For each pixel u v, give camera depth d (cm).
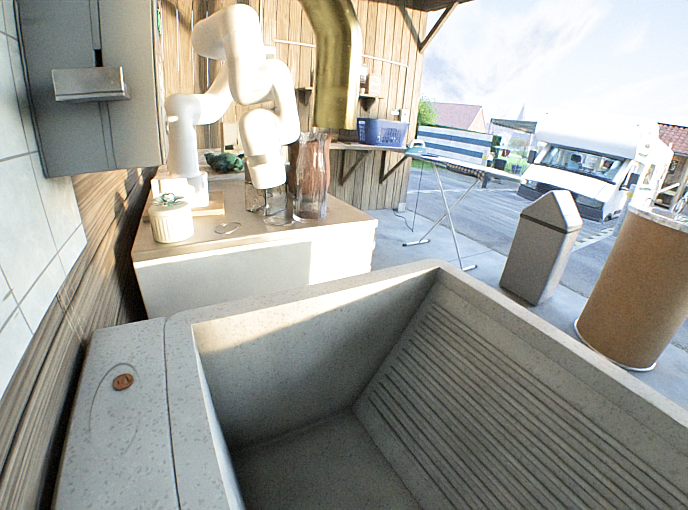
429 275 53.8
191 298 59.6
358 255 76.3
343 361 52.3
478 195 557.7
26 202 20.9
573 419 31.0
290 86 51.9
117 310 49.5
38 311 20.8
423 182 626.0
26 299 19.3
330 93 12.4
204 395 27.2
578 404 31.1
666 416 22.8
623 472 24.4
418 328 54.9
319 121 13.2
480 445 38.5
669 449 22.1
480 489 36.0
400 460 47.9
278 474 46.6
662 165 609.9
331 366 51.3
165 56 202.0
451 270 52.9
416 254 269.1
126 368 27.5
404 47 293.0
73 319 29.7
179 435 21.8
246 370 42.5
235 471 45.8
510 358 40.2
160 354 30.0
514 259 205.9
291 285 70.4
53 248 25.5
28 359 19.1
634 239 126.9
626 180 526.6
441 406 45.6
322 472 47.5
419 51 303.1
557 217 170.9
